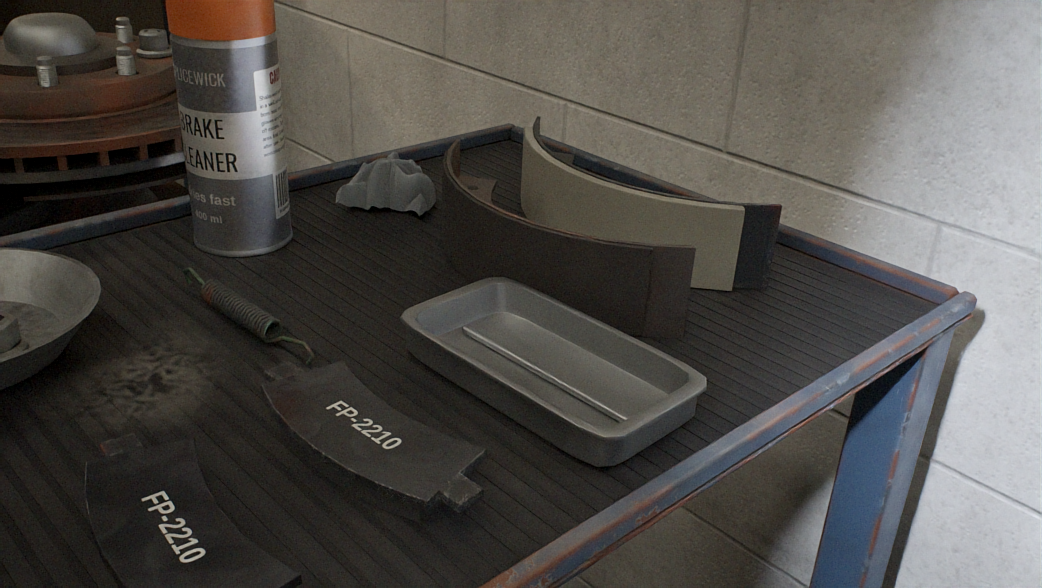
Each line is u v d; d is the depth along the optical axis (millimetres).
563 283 591
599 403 512
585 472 472
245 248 667
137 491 421
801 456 915
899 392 647
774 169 847
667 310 586
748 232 641
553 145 883
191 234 699
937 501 822
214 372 538
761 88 834
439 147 869
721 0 839
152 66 845
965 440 787
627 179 825
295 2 1348
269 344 567
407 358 559
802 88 805
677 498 452
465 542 424
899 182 766
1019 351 734
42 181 733
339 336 579
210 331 577
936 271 764
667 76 905
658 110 924
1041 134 679
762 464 954
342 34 1285
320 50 1336
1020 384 741
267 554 390
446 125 1175
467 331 576
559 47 997
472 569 410
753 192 870
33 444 474
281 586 375
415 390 530
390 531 428
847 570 722
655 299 583
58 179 736
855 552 712
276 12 1393
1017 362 738
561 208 694
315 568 407
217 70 609
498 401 507
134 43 913
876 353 563
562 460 479
